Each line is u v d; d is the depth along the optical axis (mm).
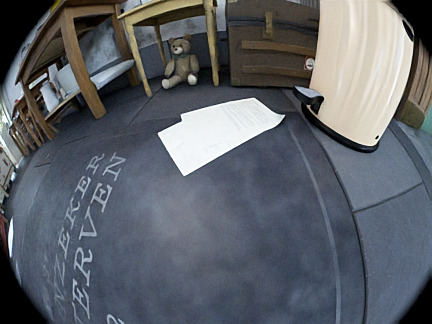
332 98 293
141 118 498
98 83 504
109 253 189
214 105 495
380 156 289
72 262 154
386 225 162
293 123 398
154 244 209
